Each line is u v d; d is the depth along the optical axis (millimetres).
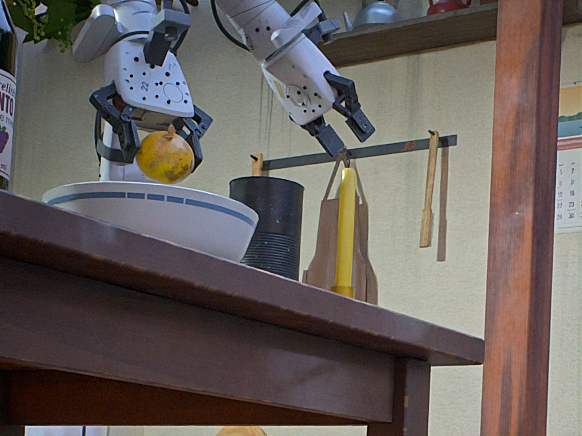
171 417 1808
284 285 1288
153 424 1826
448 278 3975
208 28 4589
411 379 1595
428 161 3968
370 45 4075
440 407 3950
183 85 1613
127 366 1194
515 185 2489
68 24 4776
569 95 3810
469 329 3920
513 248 2479
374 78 4189
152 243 1123
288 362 1408
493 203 2511
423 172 4058
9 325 1074
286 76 1798
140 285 1181
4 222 983
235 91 4497
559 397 3743
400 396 1590
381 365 1570
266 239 1662
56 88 4977
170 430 4517
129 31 1593
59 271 1122
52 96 4984
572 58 3817
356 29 3998
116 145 2102
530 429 2451
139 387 1845
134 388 1850
